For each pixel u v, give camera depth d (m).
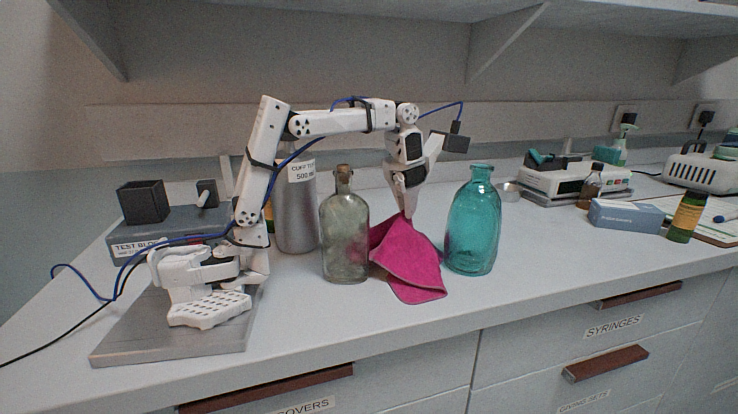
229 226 0.354
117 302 0.412
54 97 0.603
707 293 0.651
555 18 0.723
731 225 0.651
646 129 1.051
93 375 0.310
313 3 0.609
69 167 0.651
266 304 0.412
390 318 0.390
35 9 0.552
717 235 0.607
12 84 0.579
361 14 0.703
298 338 0.358
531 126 0.905
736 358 0.847
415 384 0.471
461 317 0.403
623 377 0.679
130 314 0.367
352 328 0.373
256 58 0.680
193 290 0.362
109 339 0.332
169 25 0.615
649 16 0.692
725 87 1.164
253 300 0.393
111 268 0.486
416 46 0.772
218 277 0.367
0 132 0.598
